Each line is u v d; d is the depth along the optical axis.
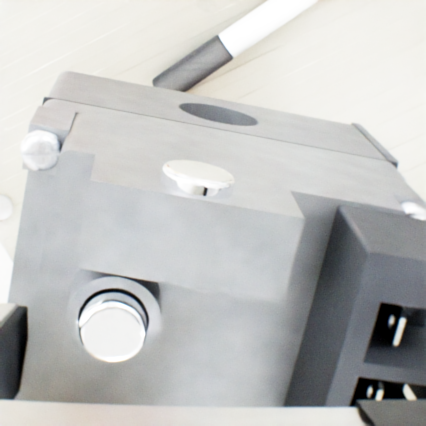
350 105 0.502
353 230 0.144
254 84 0.503
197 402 0.164
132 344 0.145
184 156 0.163
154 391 0.164
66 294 0.159
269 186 0.155
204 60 0.482
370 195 0.162
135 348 0.145
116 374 0.163
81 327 0.145
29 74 0.510
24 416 0.090
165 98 0.213
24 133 0.522
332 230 0.156
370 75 0.496
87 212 0.140
